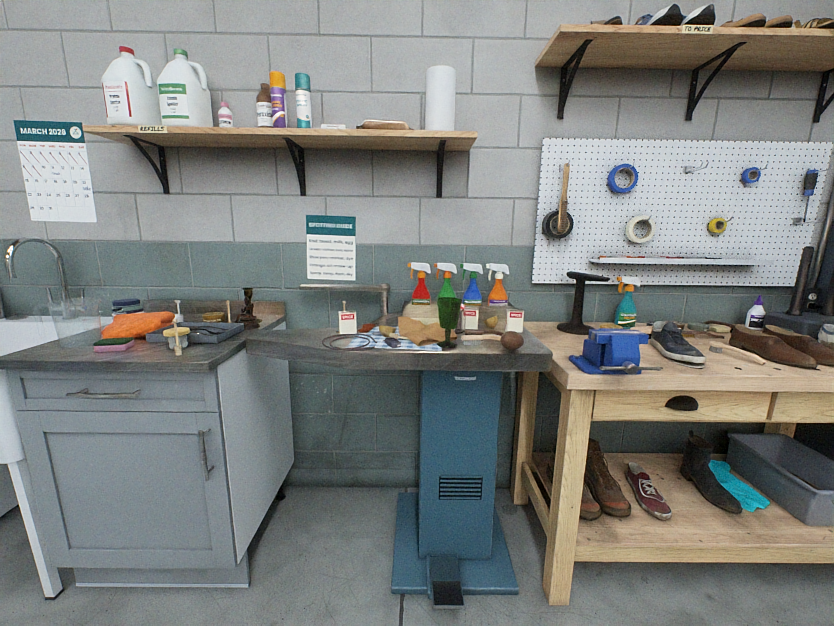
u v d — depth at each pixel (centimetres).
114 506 115.7
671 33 117.2
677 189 149.7
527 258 157.6
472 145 148.2
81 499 115.1
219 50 140.8
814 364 107.0
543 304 161.8
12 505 161.6
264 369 140.6
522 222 154.5
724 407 110.6
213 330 132.9
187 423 109.1
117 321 124.3
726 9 138.7
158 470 113.2
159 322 124.3
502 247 156.8
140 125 125.0
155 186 150.8
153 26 139.0
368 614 120.4
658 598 127.0
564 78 142.8
